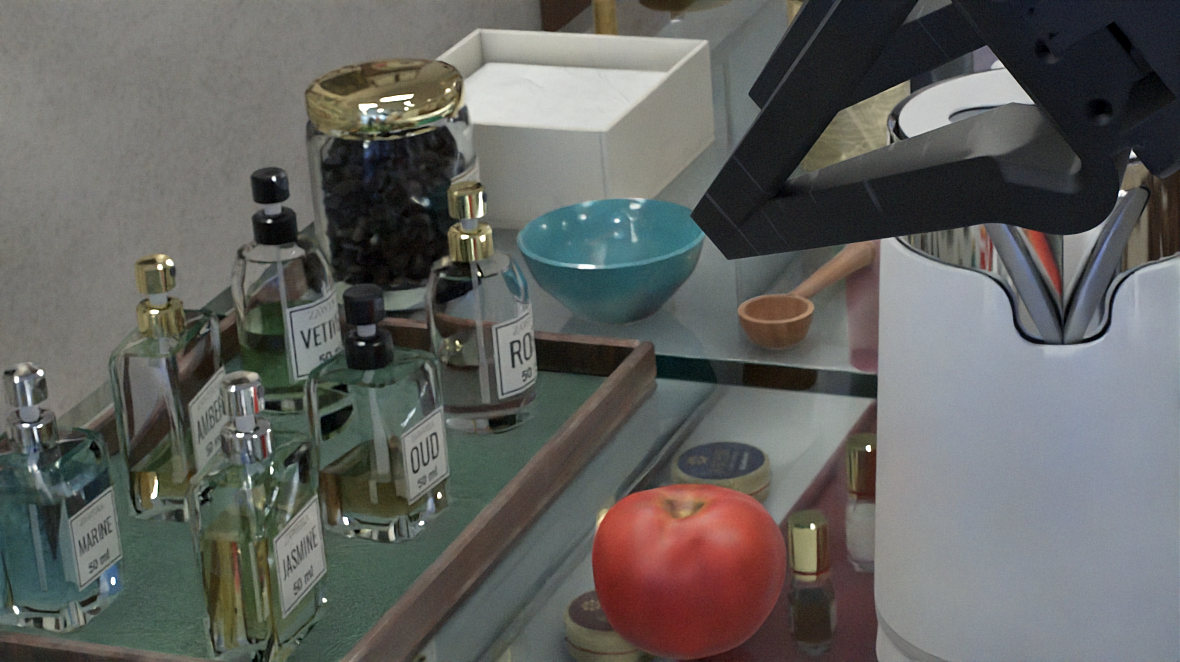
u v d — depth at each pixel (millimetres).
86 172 2999
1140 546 954
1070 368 933
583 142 1403
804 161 1475
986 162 465
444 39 3723
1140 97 427
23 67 2882
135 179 3085
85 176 2998
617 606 1018
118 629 1081
